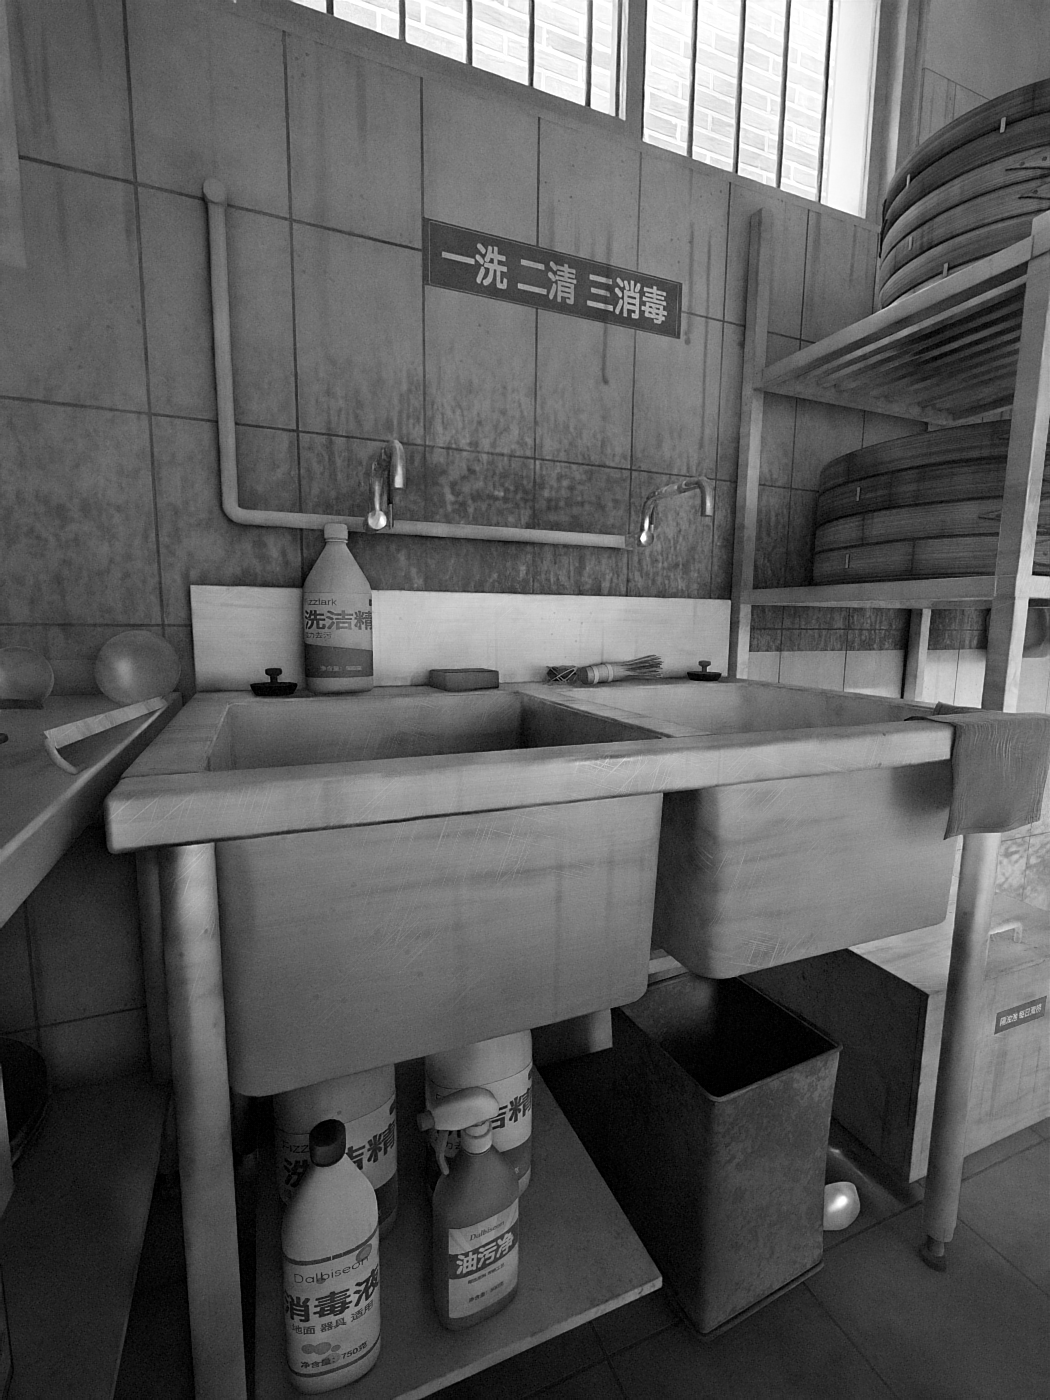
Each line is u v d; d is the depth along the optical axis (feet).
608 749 1.823
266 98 2.951
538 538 3.592
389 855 1.720
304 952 1.672
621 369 3.811
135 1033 3.248
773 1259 2.765
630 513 3.958
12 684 2.556
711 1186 2.546
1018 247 2.616
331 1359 1.998
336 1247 1.953
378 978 1.764
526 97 3.506
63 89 2.671
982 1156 3.553
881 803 2.447
